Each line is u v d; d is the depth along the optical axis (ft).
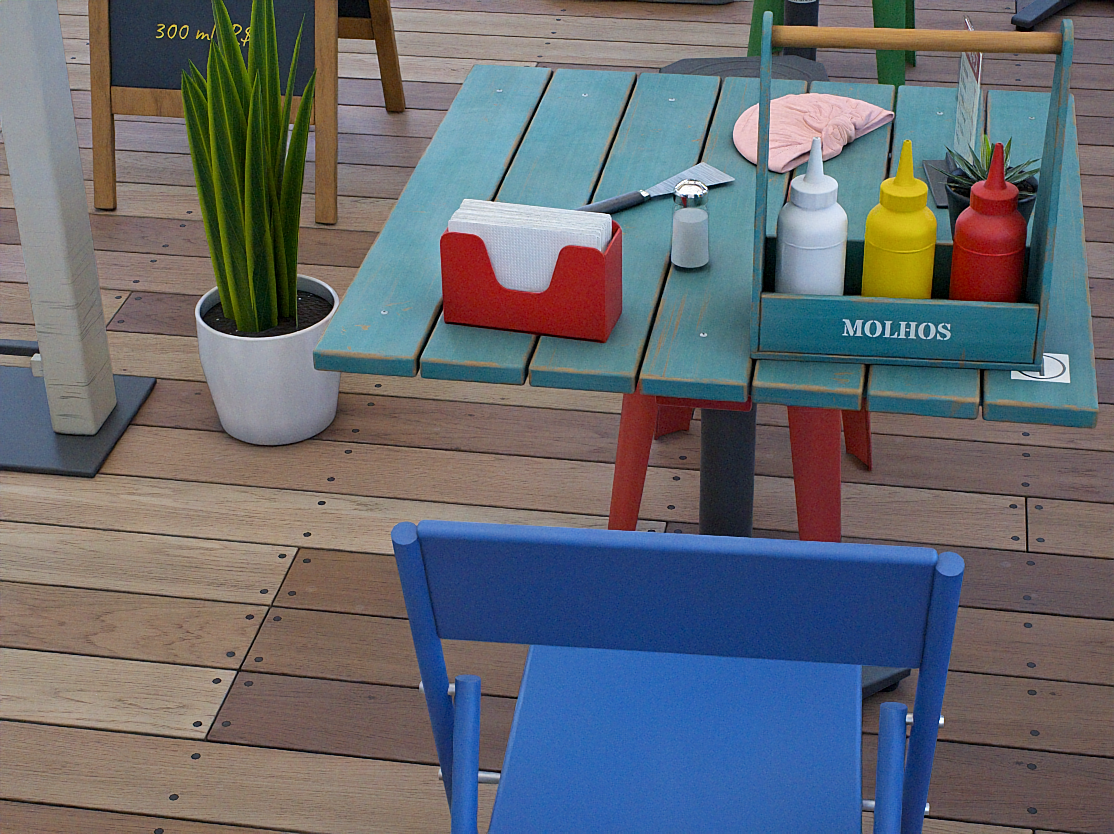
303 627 9.093
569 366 6.124
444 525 5.100
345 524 9.767
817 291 6.113
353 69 14.574
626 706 6.197
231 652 8.948
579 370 6.109
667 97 7.829
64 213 9.792
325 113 12.282
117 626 9.124
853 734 6.069
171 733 8.501
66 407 10.318
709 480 7.496
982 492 9.907
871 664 5.328
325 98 12.258
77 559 9.566
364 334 6.313
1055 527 9.637
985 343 6.014
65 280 9.932
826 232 6.019
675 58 14.637
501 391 10.779
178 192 12.913
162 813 8.096
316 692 8.710
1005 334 5.991
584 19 15.319
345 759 8.345
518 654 8.901
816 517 9.223
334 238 12.327
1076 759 8.262
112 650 8.978
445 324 6.356
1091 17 15.150
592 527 9.707
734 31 15.055
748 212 6.978
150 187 12.983
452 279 6.272
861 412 9.951
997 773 8.200
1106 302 11.474
